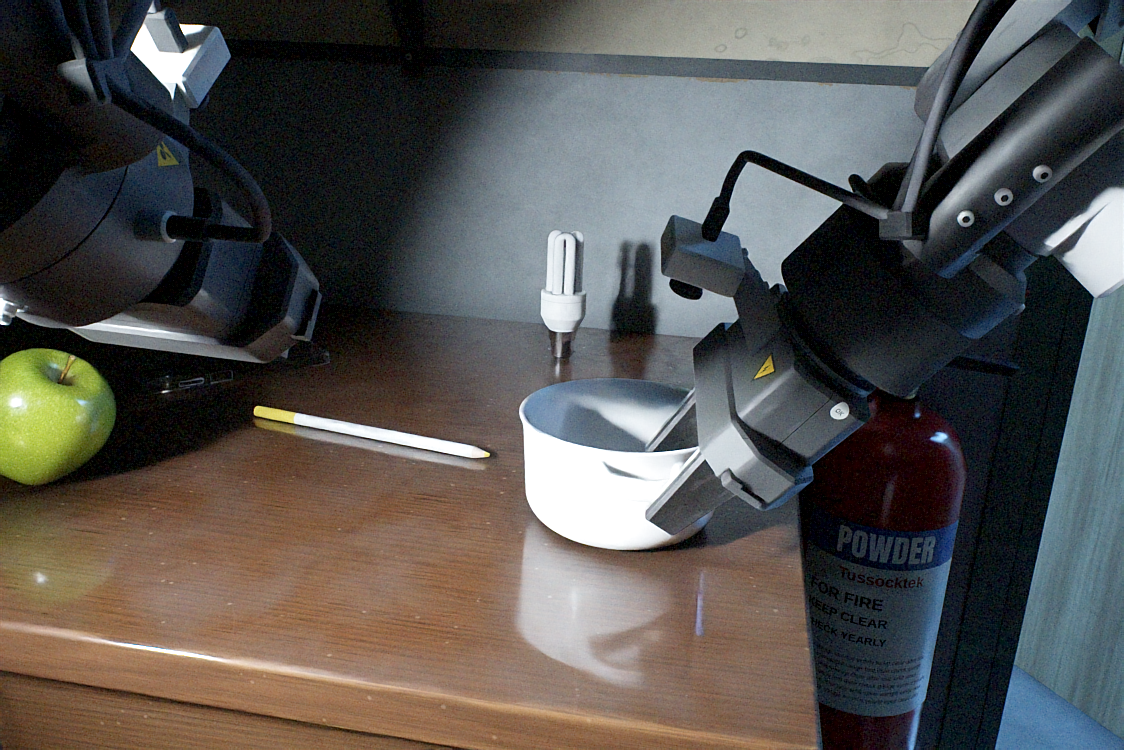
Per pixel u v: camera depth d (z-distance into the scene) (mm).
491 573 534
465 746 439
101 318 351
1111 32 422
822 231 444
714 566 551
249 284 407
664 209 990
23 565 523
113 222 321
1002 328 962
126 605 490
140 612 484
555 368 889
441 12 973
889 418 886
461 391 818
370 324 1007
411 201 1039
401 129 1017
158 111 263
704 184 975
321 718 450
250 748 509
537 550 560
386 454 685
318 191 1056
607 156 985
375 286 1077
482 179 1017
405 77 1000
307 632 473
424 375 855
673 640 479
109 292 340
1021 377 969
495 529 583
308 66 1016
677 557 559
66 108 271
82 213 308
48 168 292
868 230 418
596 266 1022
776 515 616
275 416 734
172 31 385
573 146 988
